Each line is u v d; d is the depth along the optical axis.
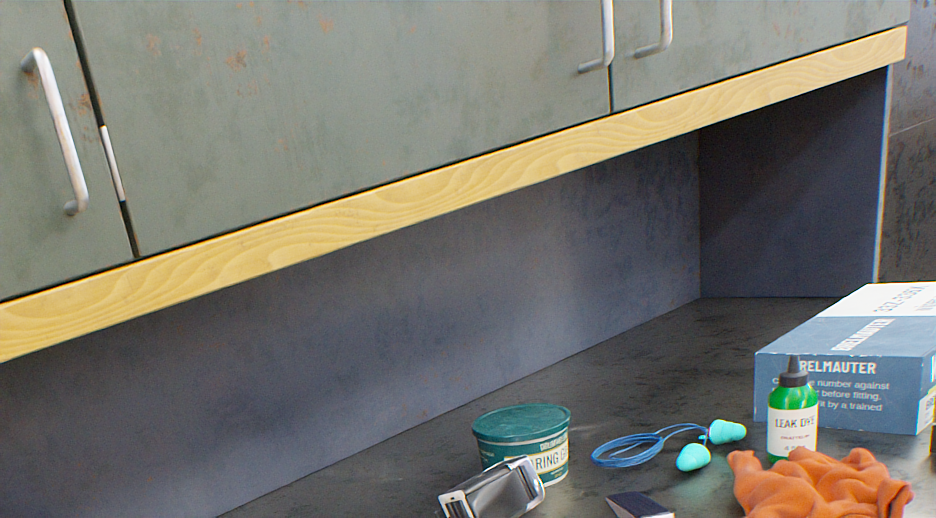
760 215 1.402
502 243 1.288
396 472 1.144
